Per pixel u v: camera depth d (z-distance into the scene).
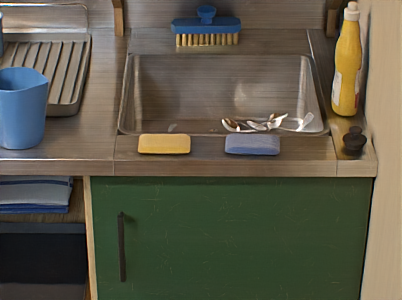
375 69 1.860
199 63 2.213
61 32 2.232
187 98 2.257
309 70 2.165
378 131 1.829
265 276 1.974
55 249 2.281
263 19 2.318
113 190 1.871
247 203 1.887
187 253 1.944
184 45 2.243
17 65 2.141
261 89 2.246
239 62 2.213
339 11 2.309
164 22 2.321
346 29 1.899
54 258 2.252
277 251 1.943
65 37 2.237
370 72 1.914
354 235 1.926
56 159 1.823
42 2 2.293
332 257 1.952
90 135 1.898
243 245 1.935
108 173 1.838
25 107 1.805
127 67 2.144
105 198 1.879
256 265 1.960
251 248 1.939
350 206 1.892
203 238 1.926
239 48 2.235
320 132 1.911
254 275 1.972
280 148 1.863
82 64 2.146
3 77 1.865
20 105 1.799
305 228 1.917
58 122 1.940
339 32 2.322
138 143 1.874
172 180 1.860
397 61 1.657
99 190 1.870
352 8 1.883
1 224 2.328
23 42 2.239
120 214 1.858
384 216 1.765
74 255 2.263
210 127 2.249
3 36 2.234
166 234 1.921
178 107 2.268
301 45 2.253
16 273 2.202
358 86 1.951
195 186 1.867
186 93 2.250
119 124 1.931
